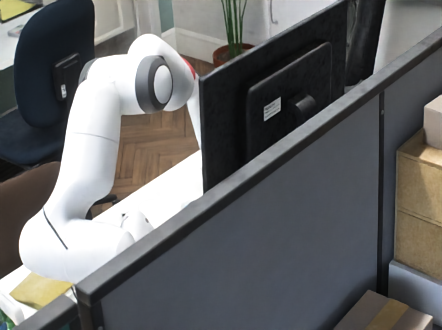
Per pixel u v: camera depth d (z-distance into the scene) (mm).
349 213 1726
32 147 3316
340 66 2018
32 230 1546
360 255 1810
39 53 3107
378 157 1771
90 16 3282
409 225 1834
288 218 1547
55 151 3354
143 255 1254
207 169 1712
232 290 1459
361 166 1721
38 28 3049
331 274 1726
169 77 1635
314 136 1548
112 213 2341
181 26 5348
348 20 3271
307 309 1681
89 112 1545
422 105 1885
